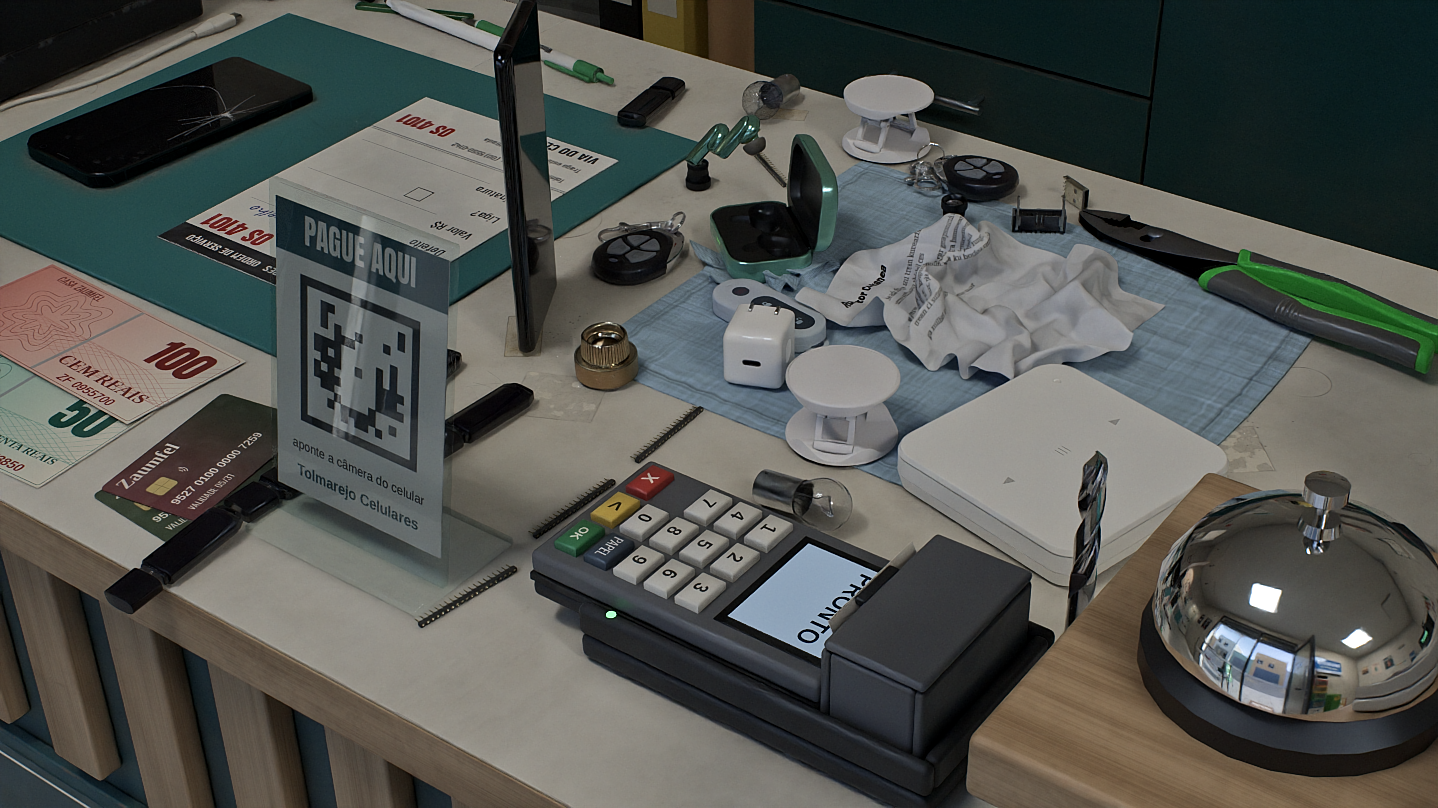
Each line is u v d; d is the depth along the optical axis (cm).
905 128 116.5
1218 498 62.3
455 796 76.9
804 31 266.2
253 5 134.4
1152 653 54.8
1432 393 93.9
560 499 88.0
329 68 125.1
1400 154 224.1
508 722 76.3
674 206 110.2
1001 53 249.4
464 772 75.6
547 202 99.0
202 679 92.2
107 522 87.1
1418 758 52.7
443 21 129.5
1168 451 86.6
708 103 120.9
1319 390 94.2
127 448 91.7
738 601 76.3
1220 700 52.8
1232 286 99.9
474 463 90.3
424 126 117.9
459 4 134.0
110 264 105.1
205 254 105.7
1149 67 237.9
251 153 115.6
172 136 115.3
